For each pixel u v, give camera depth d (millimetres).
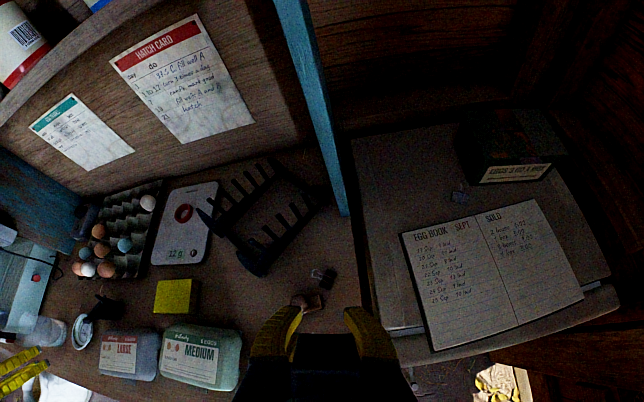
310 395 85
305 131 546
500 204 402
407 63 500
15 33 140
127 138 497
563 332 447
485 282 332
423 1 374
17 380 197
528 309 293
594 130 380
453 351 310
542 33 330
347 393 85
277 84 431
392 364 118
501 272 332
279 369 114
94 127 445
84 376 393
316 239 456
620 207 292
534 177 389
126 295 485
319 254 439
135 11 132
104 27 135
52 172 552
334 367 88
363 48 468
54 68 149
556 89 396
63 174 569
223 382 298
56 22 242
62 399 915
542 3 288
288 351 192
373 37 446
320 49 467
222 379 299
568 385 511
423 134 527
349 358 95
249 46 358
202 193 564
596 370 322
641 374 215
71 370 406
